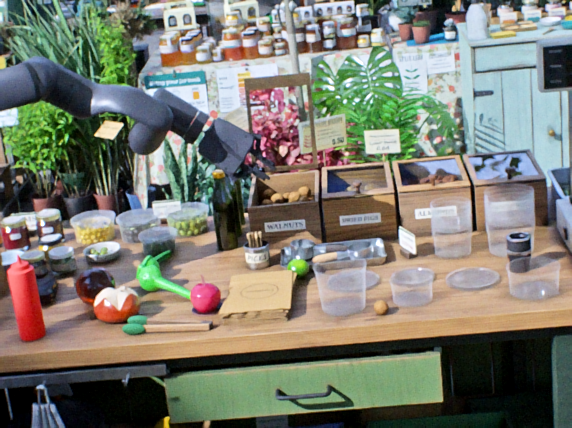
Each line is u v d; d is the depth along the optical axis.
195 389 2.496
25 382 2.482
